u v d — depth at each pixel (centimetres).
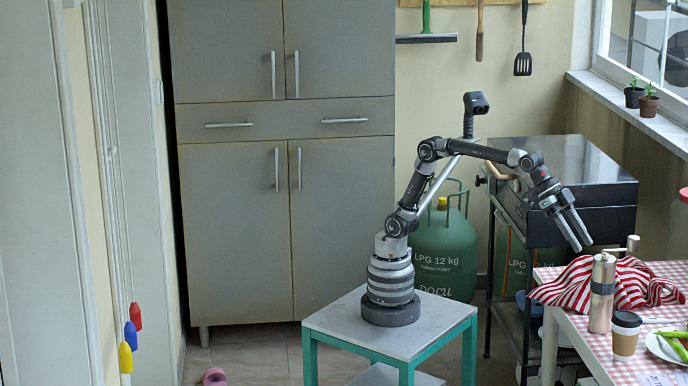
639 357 219.9
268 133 348.2
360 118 345.6
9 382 176.9
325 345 380.0
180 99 341.0
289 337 386.7
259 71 340.5
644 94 336.5
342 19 337.3
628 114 332.3
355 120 345.3
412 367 258.8
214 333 390.9
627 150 342.5
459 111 399.0
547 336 268.5
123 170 303.4
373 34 340.1
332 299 372.6
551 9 388.6
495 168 318.1
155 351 325.2
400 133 399.6
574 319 238.1
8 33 157.6
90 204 188.1
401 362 258.0
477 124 401.6
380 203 361.4
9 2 156.0
